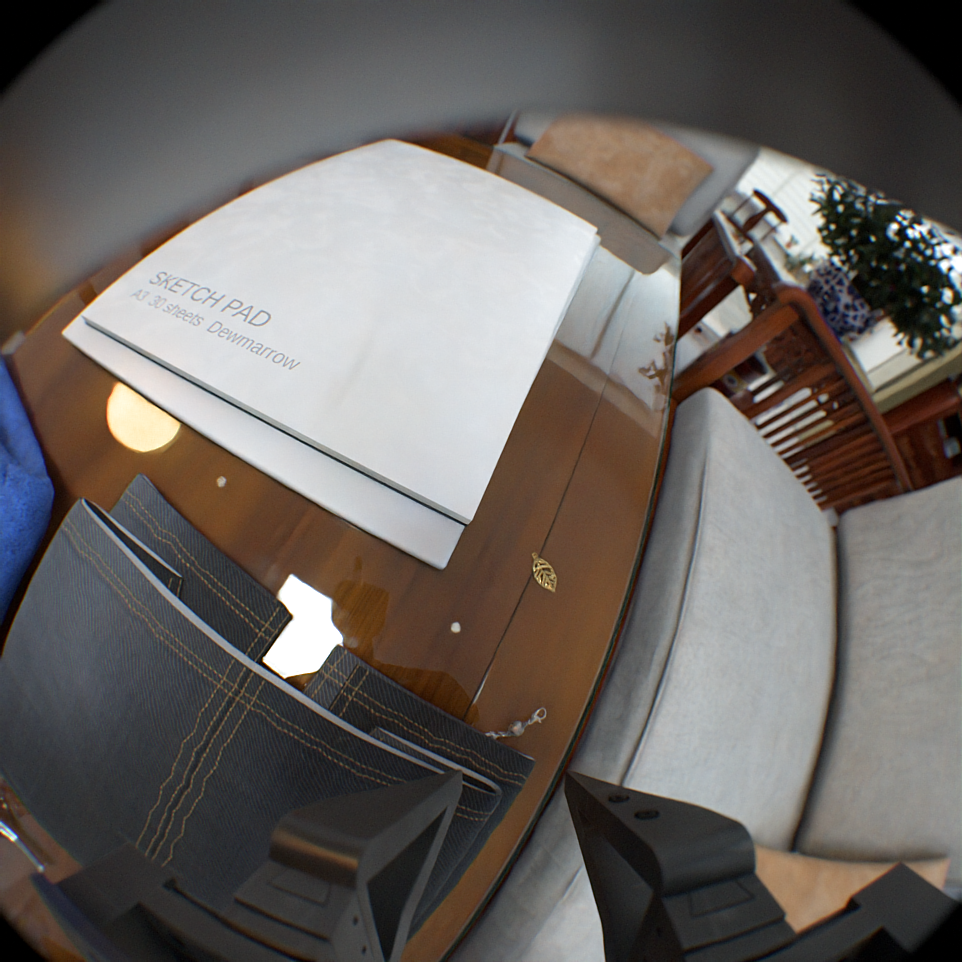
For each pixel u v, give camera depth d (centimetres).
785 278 55.5
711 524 44.1
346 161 24.0
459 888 11.5
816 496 67.7
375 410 16.2
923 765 16.5
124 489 12.8
